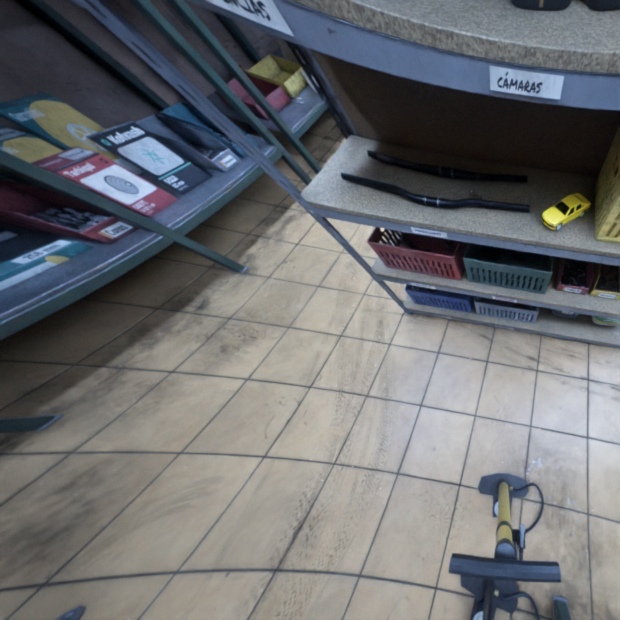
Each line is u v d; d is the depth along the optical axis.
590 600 0.971
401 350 1.382
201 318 1.431
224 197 1.476
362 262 0.984
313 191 0.740
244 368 1.312
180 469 1.128
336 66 0.730
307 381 1.288
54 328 1.388
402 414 1.226
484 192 0.780
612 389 1.325
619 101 0.387
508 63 0.372
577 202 0.687
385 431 1.189
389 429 1.193
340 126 0.841
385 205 0.732
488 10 0.390
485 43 0.361
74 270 1.191
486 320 1.382
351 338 1.405
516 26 0.374
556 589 0.975
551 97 0.392
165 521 1.061
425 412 1.234
